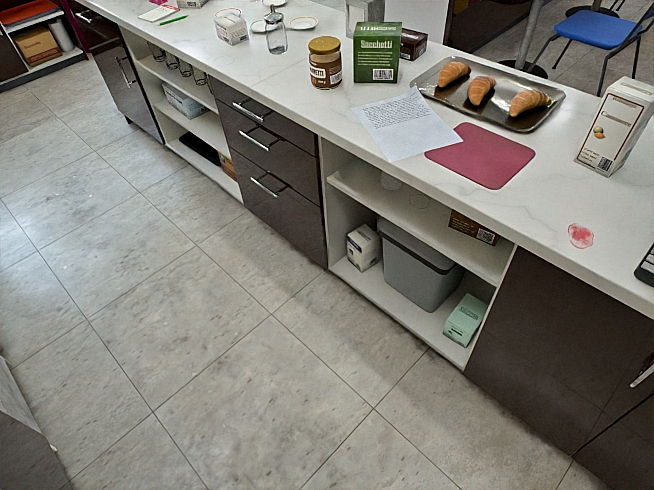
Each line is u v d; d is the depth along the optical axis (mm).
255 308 1939
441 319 1711
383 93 1337
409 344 1778
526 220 956
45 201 2511
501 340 1281
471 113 1224
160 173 2617
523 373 1295
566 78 3038
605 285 855
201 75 2086
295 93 1369
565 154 1095
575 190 1008
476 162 1090
